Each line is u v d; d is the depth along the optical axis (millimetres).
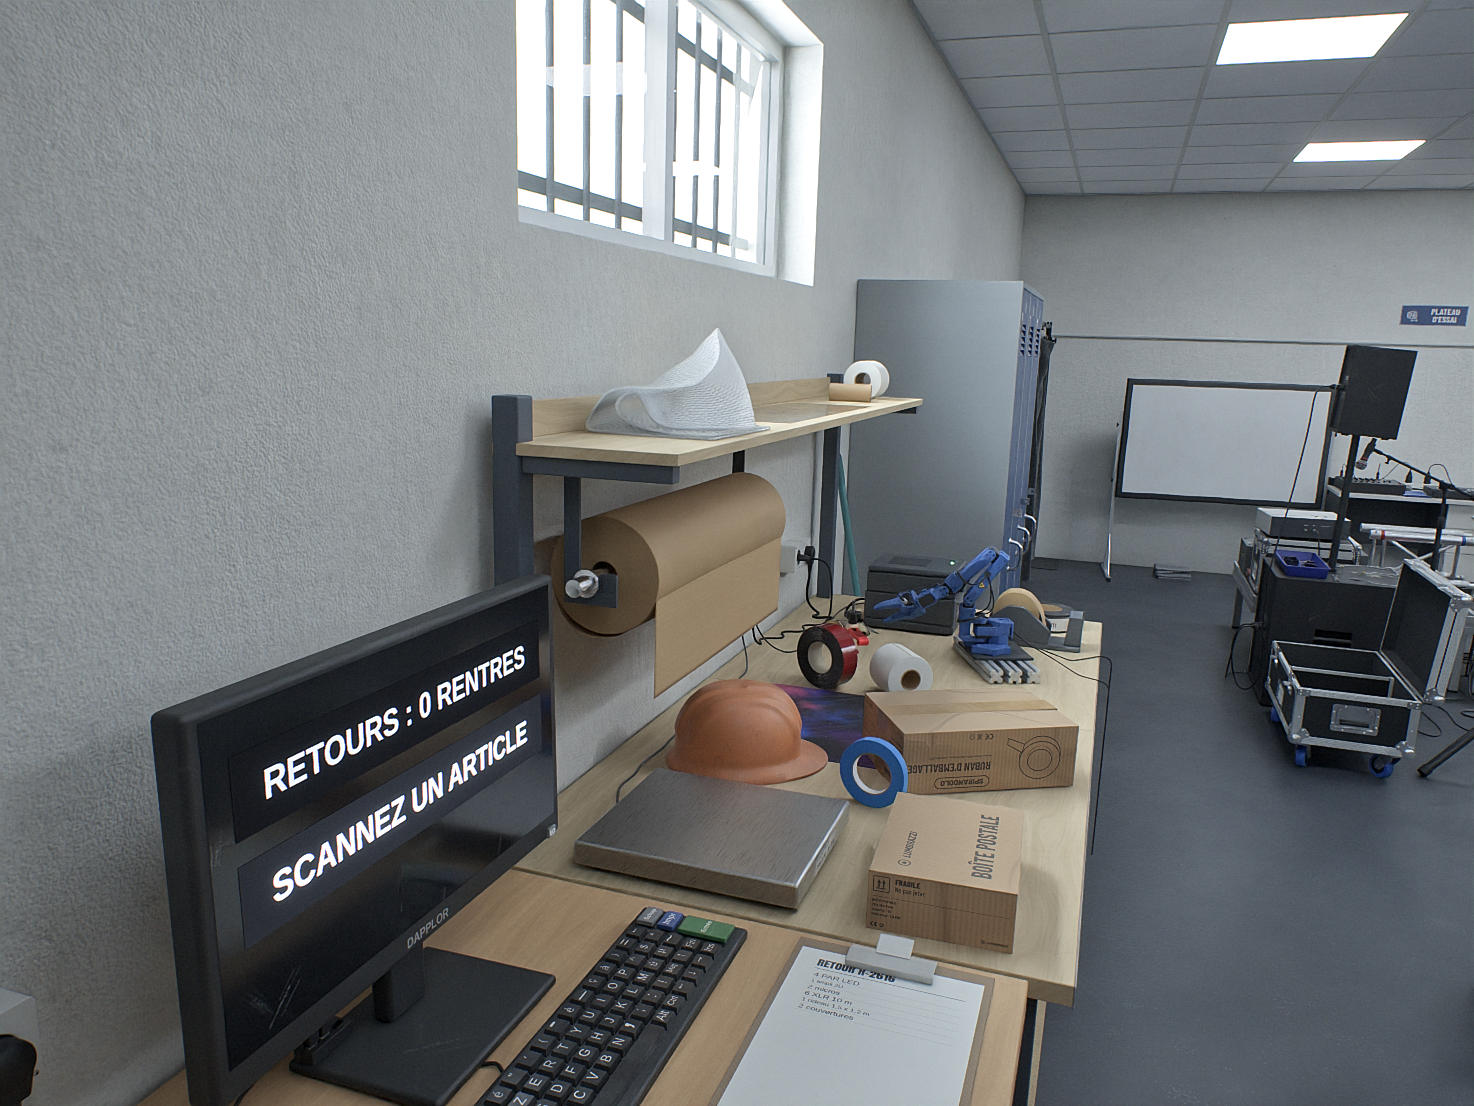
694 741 1776
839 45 2865
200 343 973
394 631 997
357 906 961
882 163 3474
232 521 1028
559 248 1566
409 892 1034
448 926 1276
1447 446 7392
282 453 1082
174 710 775
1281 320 7594
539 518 1586
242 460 1033
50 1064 897
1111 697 5050
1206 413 7496
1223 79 4480
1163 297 7823
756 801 1592
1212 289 7706
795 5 2484
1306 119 5176
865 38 3117
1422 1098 2360
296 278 1077
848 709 2138
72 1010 912
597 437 1495
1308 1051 2509
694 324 2086
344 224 1135
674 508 1624
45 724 863
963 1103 999
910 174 3915
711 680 2298
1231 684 5308
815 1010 1131
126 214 889
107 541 901
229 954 821
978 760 1746
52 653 863
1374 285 7366
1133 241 7823
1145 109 5070
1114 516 8210
